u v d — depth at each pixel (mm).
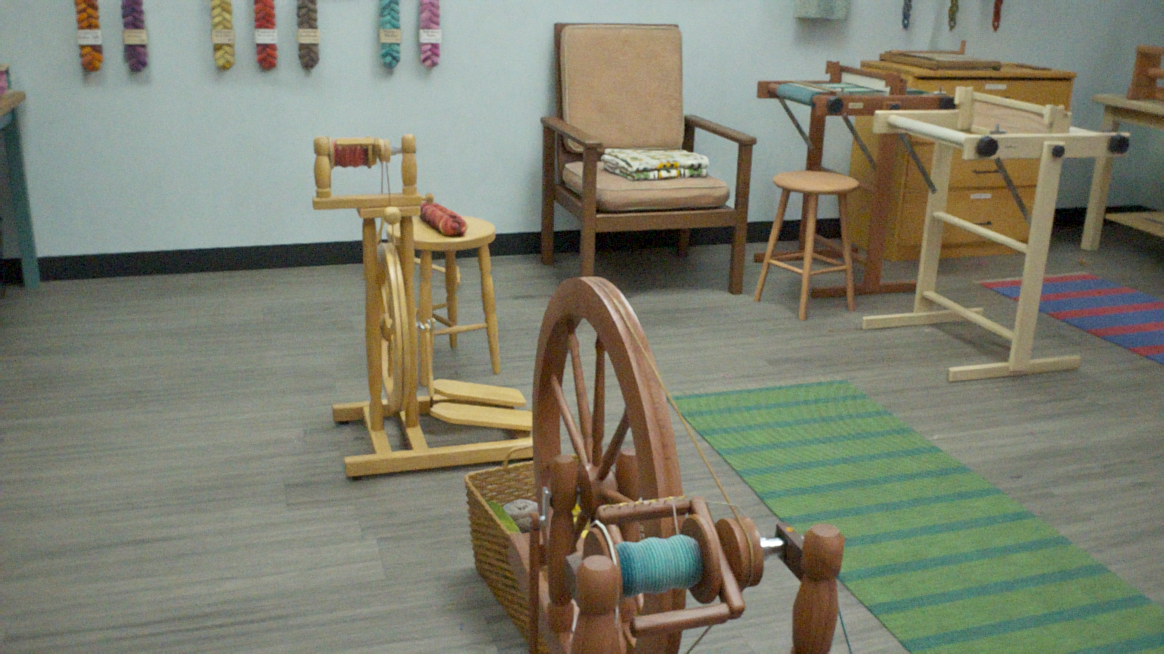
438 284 4355
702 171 4224
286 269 4497
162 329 3755
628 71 4471
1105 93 5490
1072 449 3024
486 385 3109
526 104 4611
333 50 4305
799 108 4999
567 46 4389
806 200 4785
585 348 3697
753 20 4795
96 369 3384
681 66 4555
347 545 2431
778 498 2693
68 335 3670
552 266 4652
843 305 4244
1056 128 3338
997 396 3387
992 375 3530
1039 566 2412
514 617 2150
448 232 3215
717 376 3484
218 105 4241
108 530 2455
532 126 4649
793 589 2312
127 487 2654
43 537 2414
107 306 3976
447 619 2172
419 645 2087
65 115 4084
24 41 3960
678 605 1186
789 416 3182
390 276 2652
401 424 2993
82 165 4158
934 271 3993
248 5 4157
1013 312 4223
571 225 4847
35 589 2217
